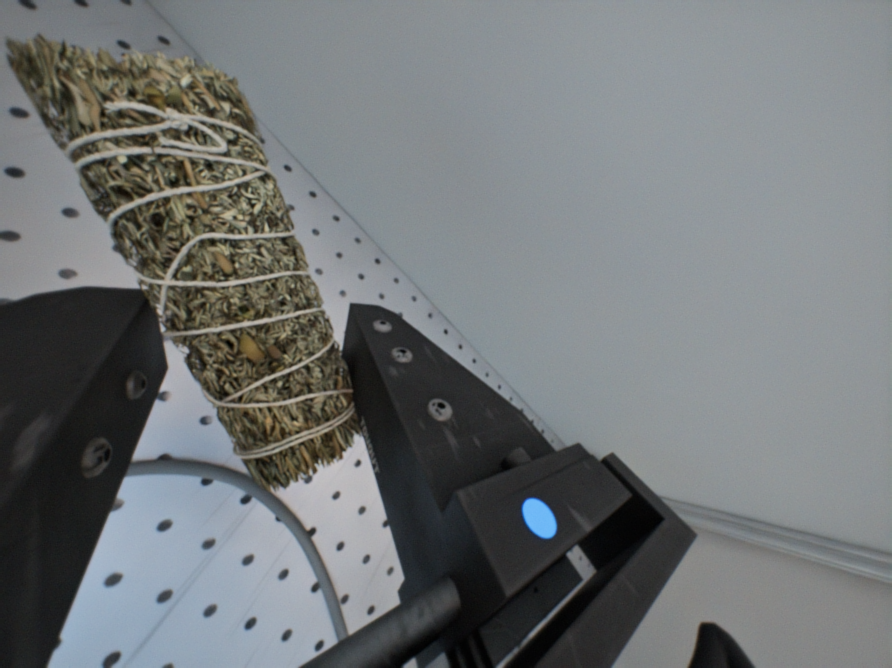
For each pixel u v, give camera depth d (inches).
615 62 4.24
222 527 6.37
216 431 6.61
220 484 6.48
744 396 7.55
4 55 5.68
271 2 5.92
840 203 4.20
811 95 3.64
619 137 4.85
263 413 2.63
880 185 3.91
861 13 3.10
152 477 5.85
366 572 8.05
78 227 5.86
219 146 2.18
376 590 8.12
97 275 5.90
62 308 2.04
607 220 5.93
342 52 5.98
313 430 2.86
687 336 7.04
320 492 7.71
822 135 3.83
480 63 5.01
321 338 3.09
